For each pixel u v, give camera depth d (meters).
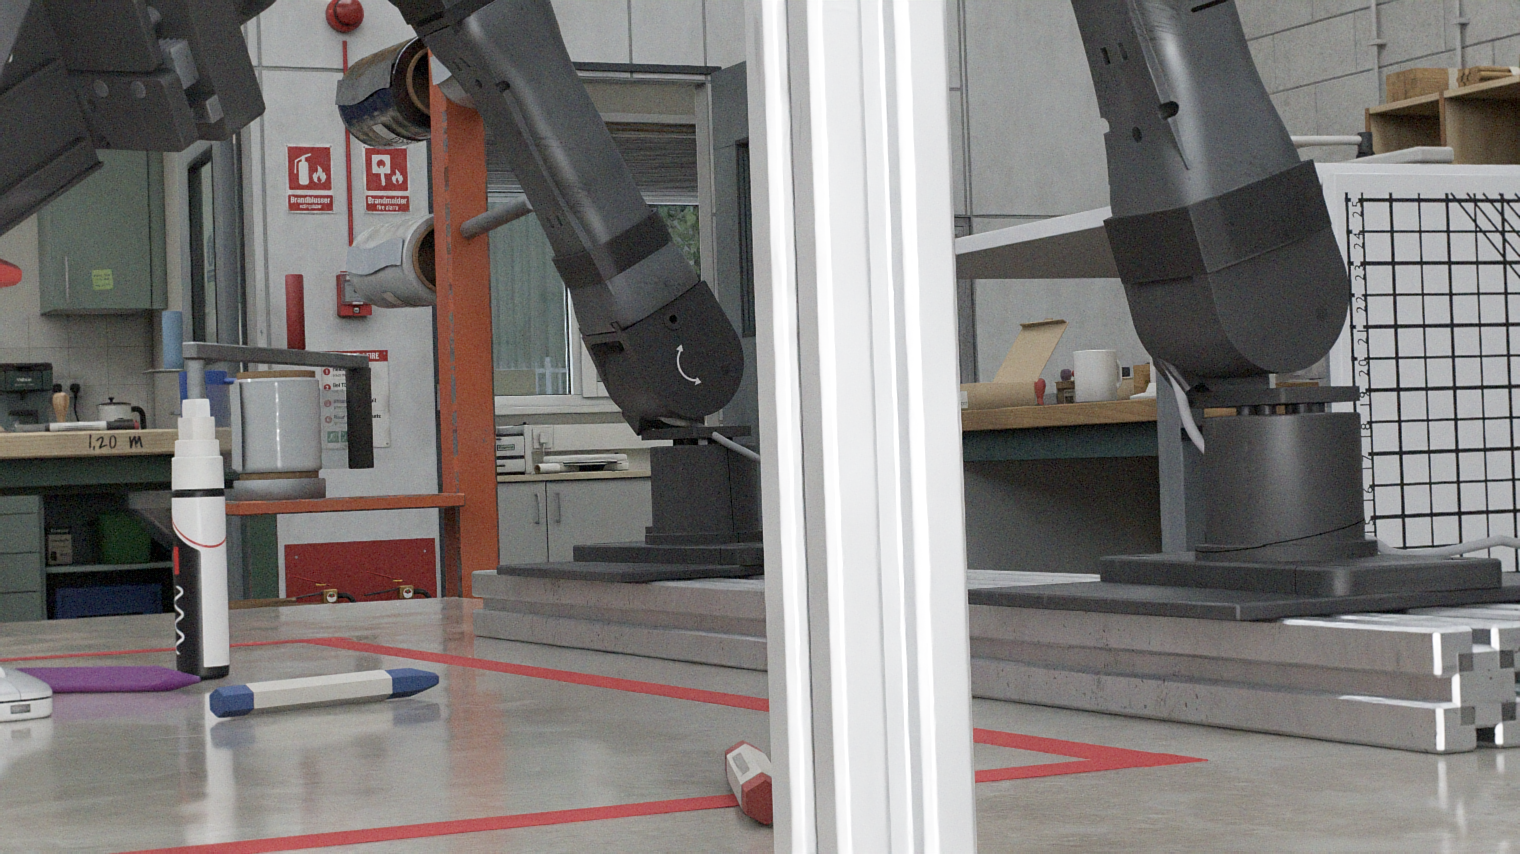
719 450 1.485
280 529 7.895
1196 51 0.990
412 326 8.085
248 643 1.636
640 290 1.463
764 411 0.342
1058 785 0.798
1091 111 9.117
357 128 3.148
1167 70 0.990
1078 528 5.430
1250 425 1.009
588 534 10.703
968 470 5.327
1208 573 1.015
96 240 10.051
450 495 2.862
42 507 9.699
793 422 0.338
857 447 0.328
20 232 10.246
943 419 0.334
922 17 0.335
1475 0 7.968
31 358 10.241
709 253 8.532
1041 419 4.895
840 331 0.328
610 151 1.462
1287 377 5.083
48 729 1.102
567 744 0.968
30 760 0.979
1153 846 0.668
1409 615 0.907
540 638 1.534
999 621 1.076
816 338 0.329
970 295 8.919
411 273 2.970
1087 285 9.088
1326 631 0.888
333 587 7.948
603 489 10.736
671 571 1.400
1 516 9.618
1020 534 5.373
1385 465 1.972
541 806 0.791
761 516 8.199
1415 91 7.141
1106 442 4.766
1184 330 1.012
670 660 1.370
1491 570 0.954
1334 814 0.714
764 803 0.727
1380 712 0.864
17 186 0.767
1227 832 0.688
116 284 10.077
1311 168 1.009
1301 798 0.749
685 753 0.923
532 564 1.541
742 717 1.048
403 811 0.791
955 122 8.893
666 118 11.267
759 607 1.275
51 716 1.165
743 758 0.788
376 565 8.006
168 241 10.137
